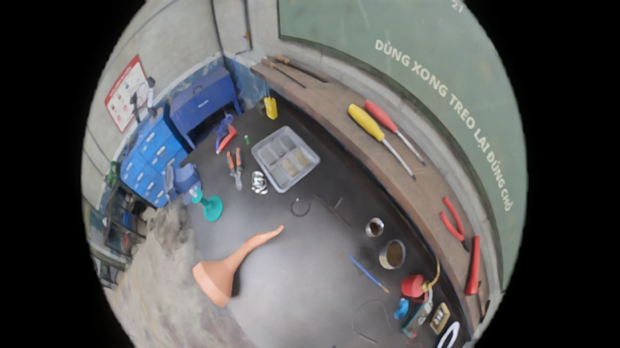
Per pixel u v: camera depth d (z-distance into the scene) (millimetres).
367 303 362
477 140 117
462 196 203
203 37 838
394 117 312
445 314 235
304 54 426
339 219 499
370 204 523
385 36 185
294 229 483
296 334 319
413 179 240
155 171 983
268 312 353
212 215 479
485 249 118
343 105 330
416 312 289
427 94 191
